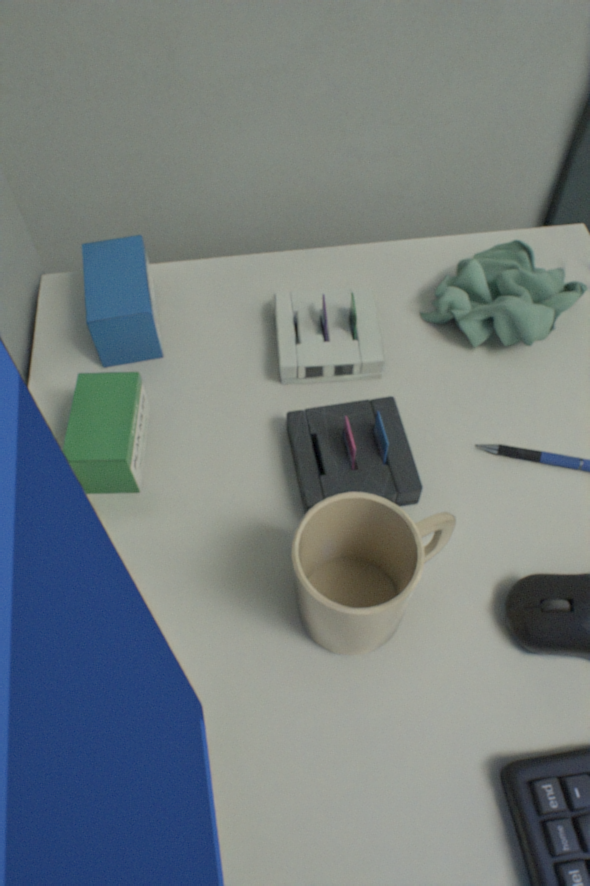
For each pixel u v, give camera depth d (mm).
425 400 593
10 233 657
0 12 540
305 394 599
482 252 673
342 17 575
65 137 635
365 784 431
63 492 141
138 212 713
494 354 620
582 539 520
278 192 713
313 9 567
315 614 426
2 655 93
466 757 439
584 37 612
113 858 131
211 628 488
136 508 542
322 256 694
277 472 557
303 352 592
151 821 172
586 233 706
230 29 572
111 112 620
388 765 437
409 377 607
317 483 521
